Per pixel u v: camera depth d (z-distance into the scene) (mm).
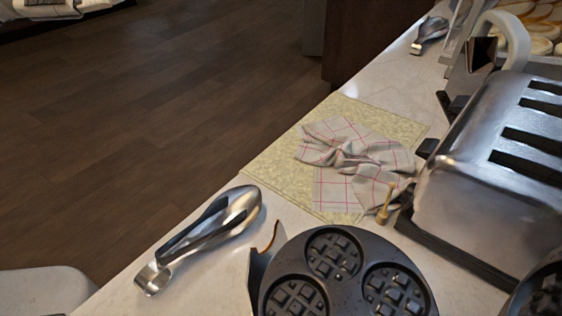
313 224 622
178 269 559
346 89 946
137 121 2189
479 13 857
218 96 2406
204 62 2738
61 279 1055
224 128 2153
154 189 1788
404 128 817
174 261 530
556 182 458
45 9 514
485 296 537
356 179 676
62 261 1507
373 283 394
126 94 2397
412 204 548
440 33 1168
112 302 525
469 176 453
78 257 1518
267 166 721
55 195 1760
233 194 649
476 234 504
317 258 422
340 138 739
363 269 402
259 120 2217
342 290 384
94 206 1711
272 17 3374
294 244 424
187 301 524
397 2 1793
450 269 565
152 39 2986
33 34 2936
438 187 493
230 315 509
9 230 1618
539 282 297
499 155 477
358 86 956
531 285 300
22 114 2214
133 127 2146
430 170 485
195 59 2768
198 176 1855
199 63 2725
